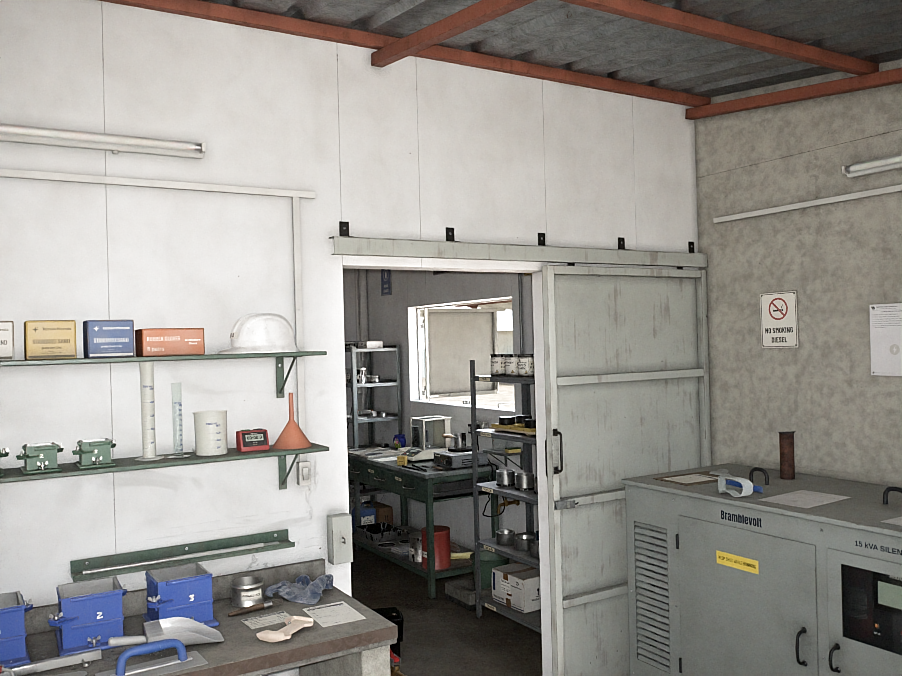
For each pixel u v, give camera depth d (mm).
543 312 3636
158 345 2622
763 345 3848
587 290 3775
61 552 2629
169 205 2823
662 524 3469
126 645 2444
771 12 2728
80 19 2682
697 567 3301
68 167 2657
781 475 3553
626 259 3842
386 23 2992
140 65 2779
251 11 2869
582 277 3761
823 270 3576
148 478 2773
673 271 4014
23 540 2573
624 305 3893
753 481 3510
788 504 3014
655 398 3990
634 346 3923
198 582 2603
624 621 3864
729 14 2842
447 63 3419
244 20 2859
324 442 3108
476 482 5127
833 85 3442
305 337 3075
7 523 2551
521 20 2907
